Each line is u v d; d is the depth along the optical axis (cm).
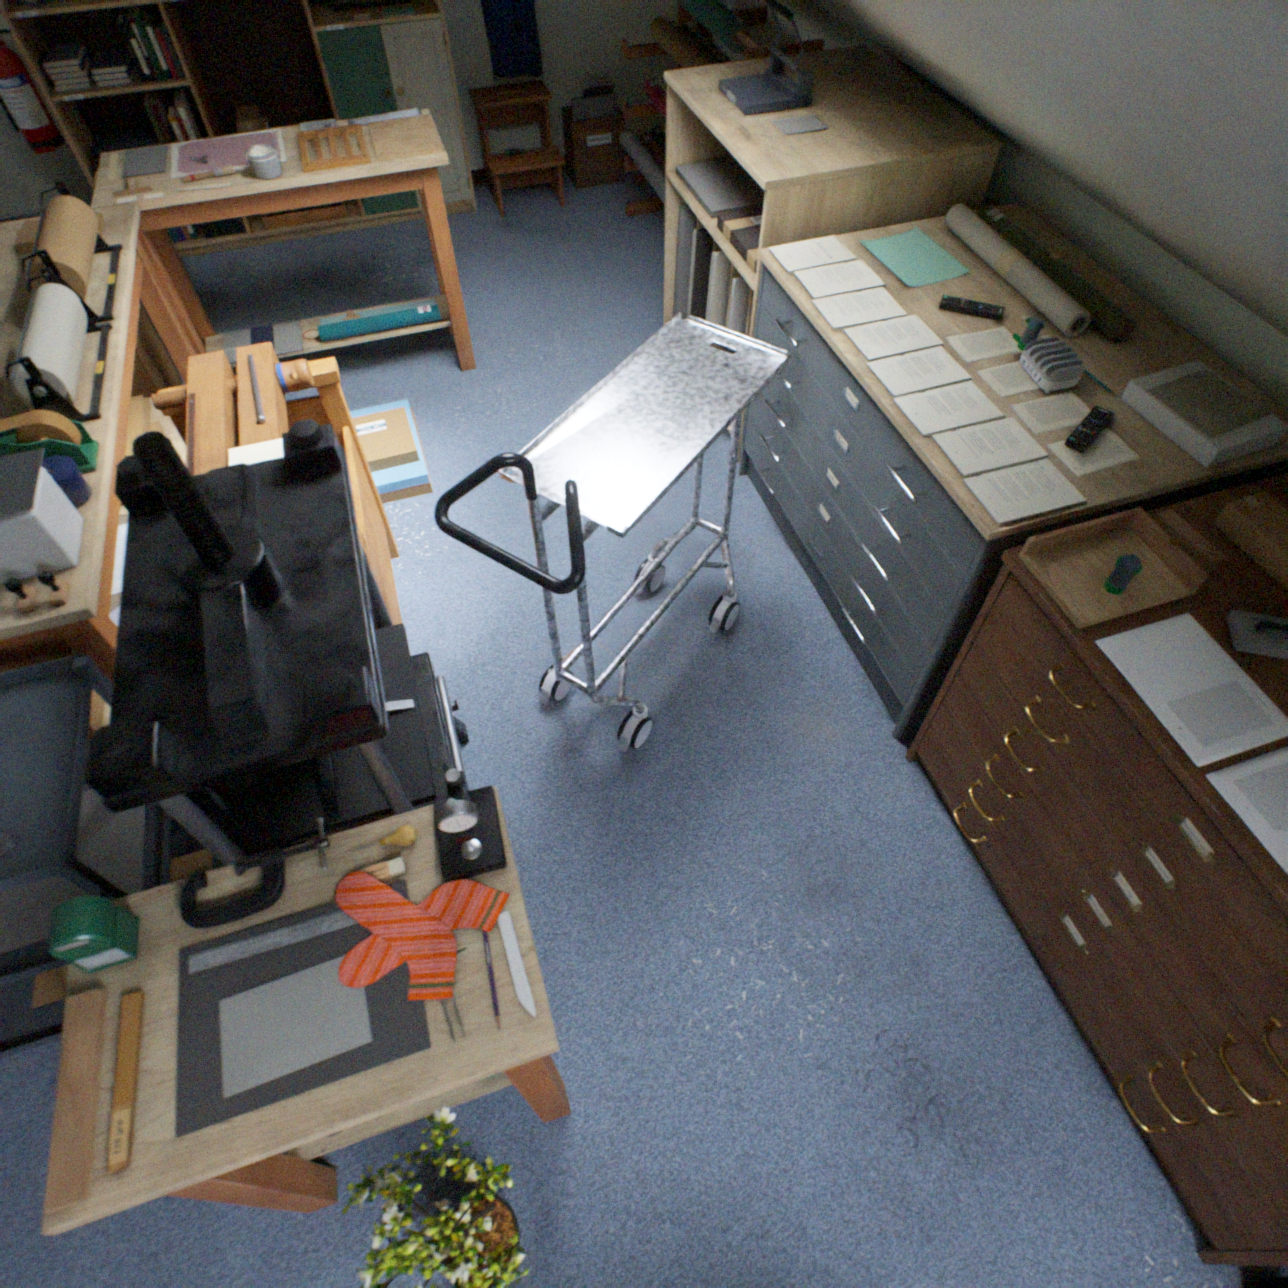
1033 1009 197.0
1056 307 214.3
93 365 210.5
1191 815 140.6
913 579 209.3
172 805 123.1
